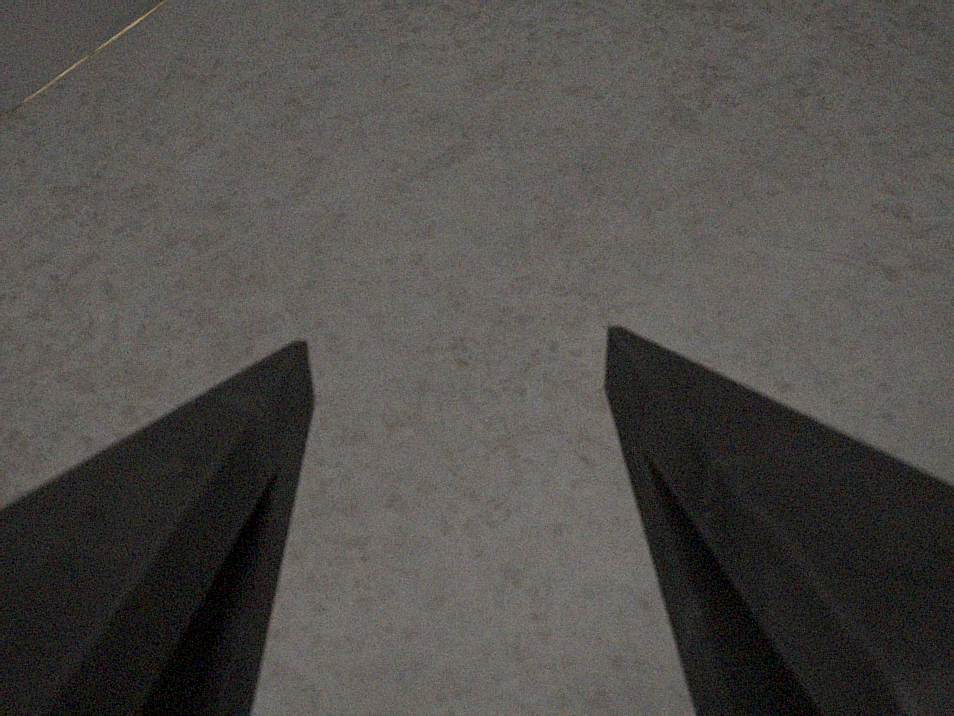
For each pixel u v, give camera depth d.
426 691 0.364
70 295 0.483
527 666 0.368
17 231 0.510
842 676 0.073
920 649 0.068
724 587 0.111
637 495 0.128
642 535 0.396
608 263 0.480
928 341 0.445
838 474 0.092
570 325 0.459
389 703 0.362
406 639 0.376
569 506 0.405
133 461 0.100
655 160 0.519
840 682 0.073
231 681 0.106
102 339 0.466
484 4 0.604
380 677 0.368
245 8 0.612
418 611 0.382
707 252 0.481
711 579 0.111
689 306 0.462
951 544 0.080
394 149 0.533
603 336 0.454
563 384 0.440
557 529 0.399
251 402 0.114
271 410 0.118
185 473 0.098
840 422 0.422
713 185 0.507
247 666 0.111
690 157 0.519
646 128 0.534
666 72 0.560
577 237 0.490
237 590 0.112
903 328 0.449
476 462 0.419
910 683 0.065
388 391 0.442
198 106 0.561
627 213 0.498
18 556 0.083
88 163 0.537
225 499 0.102
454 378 0.444
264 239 0.499
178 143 0.543
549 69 0.566
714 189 0.505
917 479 0.090
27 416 0.443
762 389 0.434
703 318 0.458
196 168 0.531
